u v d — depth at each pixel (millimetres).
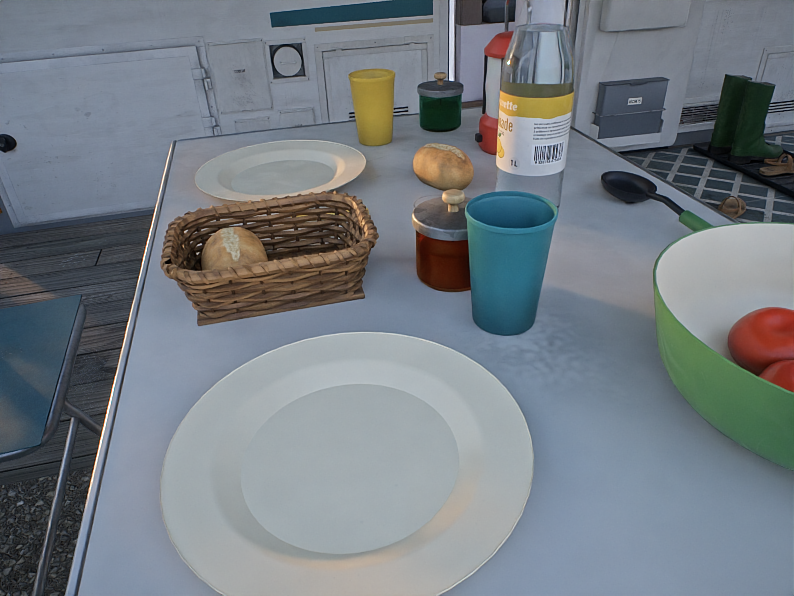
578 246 664
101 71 2224
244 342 535
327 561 336
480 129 934
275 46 2372
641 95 2709
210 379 493
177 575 343
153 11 2180
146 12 2176
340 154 910
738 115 2774
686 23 2641
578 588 327
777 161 2657
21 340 1009
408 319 556
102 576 344
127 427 448
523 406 451
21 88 2186
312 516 370
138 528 371
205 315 562
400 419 439
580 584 329
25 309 1079
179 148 1020
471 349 513
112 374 1627
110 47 2202
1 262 2220
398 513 369
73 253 2259
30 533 1198
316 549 350
